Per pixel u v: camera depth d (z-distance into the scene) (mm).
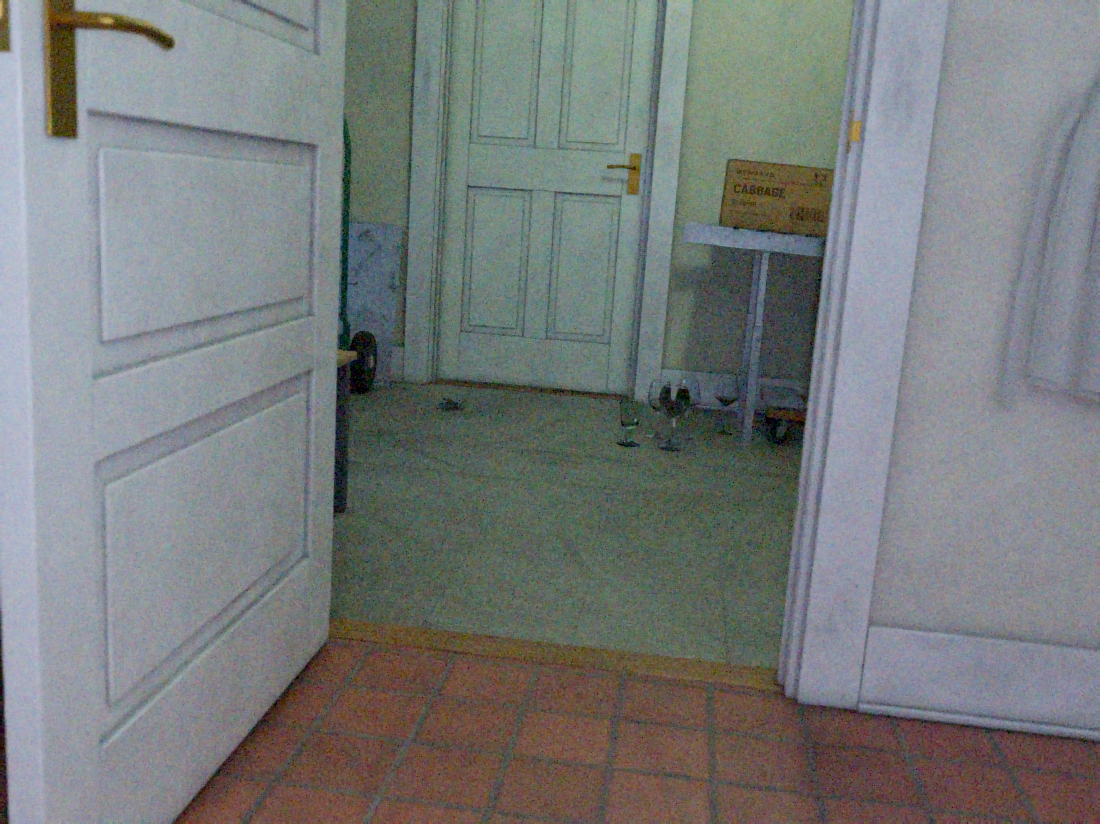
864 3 1722
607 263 4660
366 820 1476
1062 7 1662
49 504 1071
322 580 1953
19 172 982
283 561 1778
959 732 1844
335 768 1601
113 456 1208
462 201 4687
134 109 1164
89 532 1150
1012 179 1718
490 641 2079
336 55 1779
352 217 4663
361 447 3547
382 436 3720
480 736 1723
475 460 3476
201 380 1386
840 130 1785
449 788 1568
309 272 1778
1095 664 1828
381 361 4641
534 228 4667
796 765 1698
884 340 1772
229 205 1436
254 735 1680
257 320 1580
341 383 2765
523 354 4778
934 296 1768
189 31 1271
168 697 1373
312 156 1743
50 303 1042
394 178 4607
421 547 2605
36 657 1076
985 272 1750
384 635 2074
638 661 2033
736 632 2213
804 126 4345
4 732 1640
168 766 1391
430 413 4150
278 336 1636
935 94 1691
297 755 1630
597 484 3283
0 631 1989
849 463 1818
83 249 1091
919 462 1822
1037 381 1744
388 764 1622
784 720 1845
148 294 1242
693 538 2816
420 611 2213
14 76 966
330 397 1906
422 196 4585
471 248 4732
